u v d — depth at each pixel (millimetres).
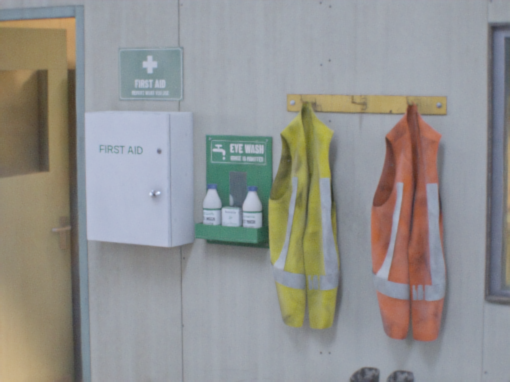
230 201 4398
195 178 4482
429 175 3903
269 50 4268
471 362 3976
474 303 3952
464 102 3907
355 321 4189
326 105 4164
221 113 4396
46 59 5840
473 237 3934
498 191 3900
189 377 4580
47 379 5957
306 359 4305
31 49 5735
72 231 6119
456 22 3895
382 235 4010
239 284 4424
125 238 4474
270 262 4247
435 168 3897
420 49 3970
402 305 3977
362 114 4103
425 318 3967
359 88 4099
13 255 5691
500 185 3895
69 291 6091
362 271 4157
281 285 4195
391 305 3978
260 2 4269
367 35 4065
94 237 4551
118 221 4484
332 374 4256
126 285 4696
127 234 4468
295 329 4318
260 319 4391
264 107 4300
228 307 4458
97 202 4528
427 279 3950
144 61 4550
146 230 4420
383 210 4015
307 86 4203
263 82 4293
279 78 4258
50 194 5921
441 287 3925
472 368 3975
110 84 4648
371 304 4151
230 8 4336
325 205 4099
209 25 4389
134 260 4664
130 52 4580
